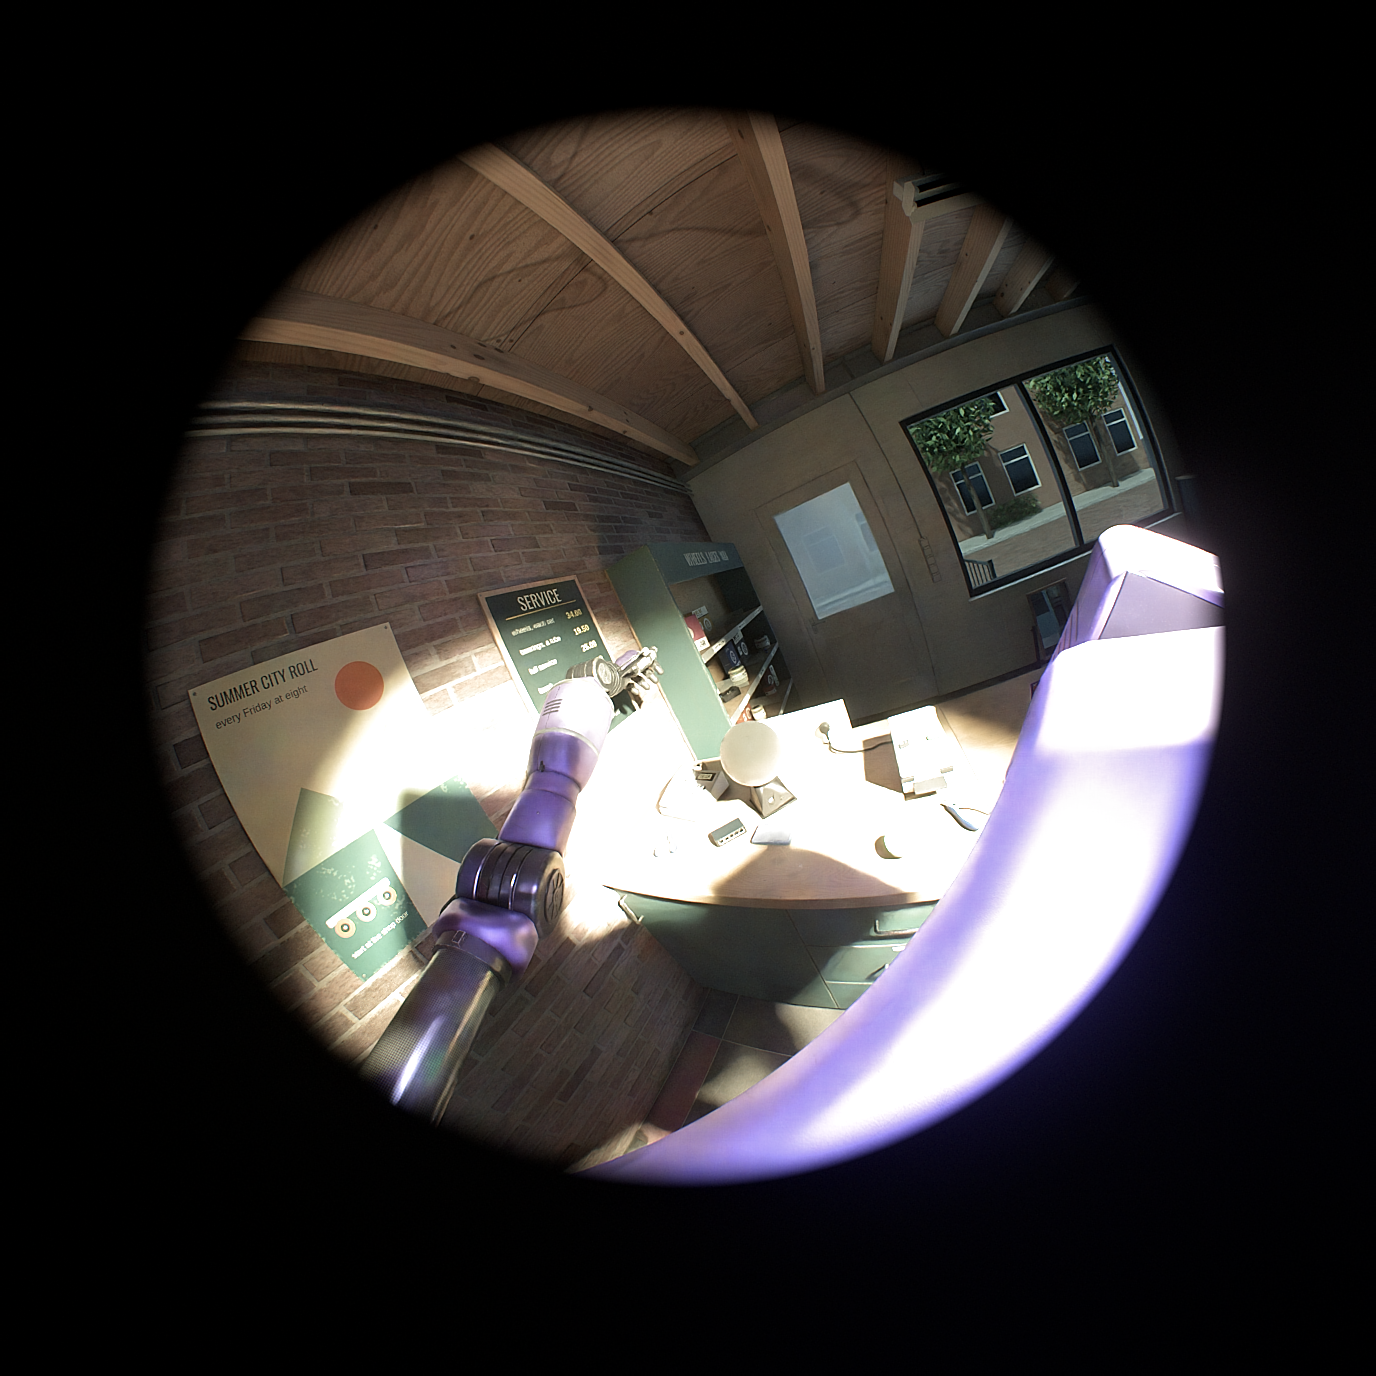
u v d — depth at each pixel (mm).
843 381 1885
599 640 1270
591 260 675
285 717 389
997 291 965
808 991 697
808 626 2724
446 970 165
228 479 304
